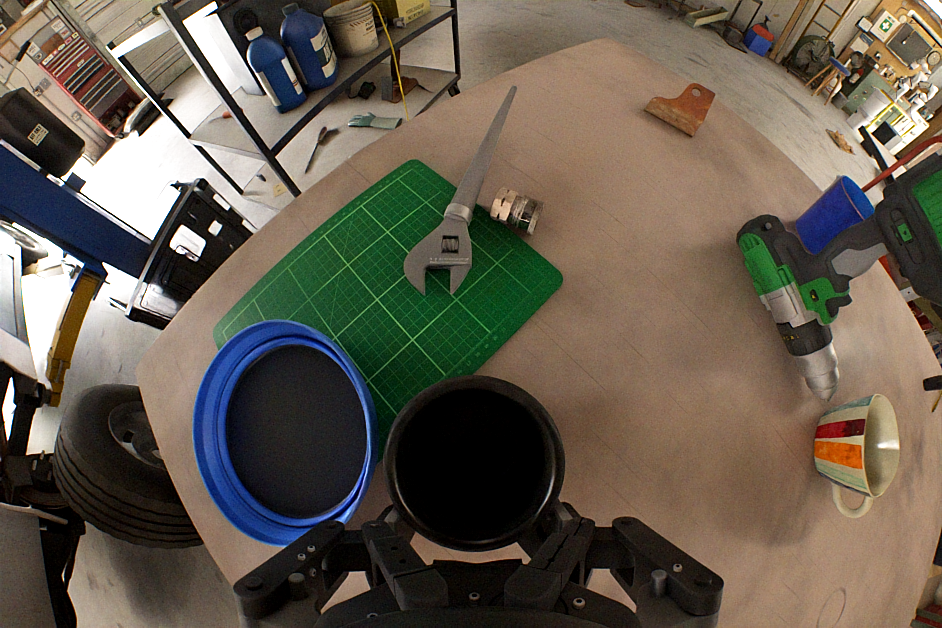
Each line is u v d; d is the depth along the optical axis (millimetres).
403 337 233
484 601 56
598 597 52
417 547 179
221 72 1319
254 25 590
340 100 1360
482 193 284
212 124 773
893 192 80
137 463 404
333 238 267
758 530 163
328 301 244
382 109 1300
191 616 582
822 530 148
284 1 613
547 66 382
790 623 114
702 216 278
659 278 251
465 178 256
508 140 313
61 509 303
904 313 229
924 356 197
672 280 251
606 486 193
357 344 231
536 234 267
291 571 58
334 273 253
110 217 829
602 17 2229
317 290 248
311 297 246
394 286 248
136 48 1613
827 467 157
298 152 1214
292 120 719
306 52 636
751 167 316
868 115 1670
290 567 59
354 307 242
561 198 282
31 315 1112
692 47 2119
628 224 272
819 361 178
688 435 202
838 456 145
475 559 176
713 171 306
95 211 692
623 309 241
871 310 234
